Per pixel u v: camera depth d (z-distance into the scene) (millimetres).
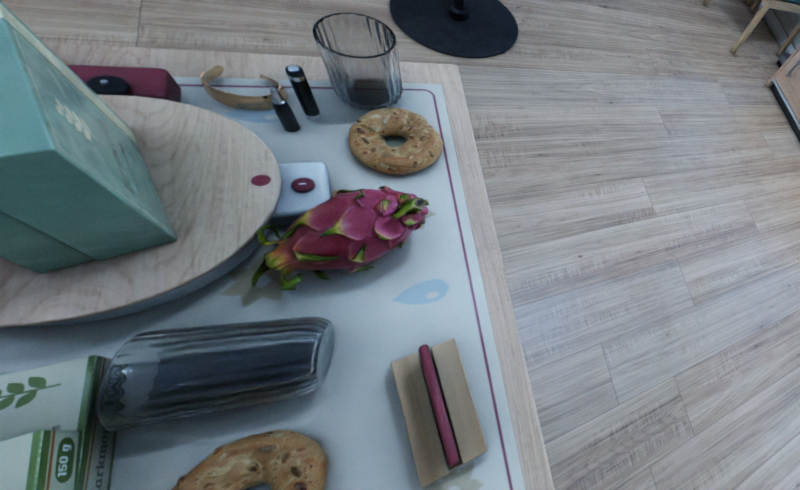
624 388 1172
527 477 387
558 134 1486
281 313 356
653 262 1427
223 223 333
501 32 1568
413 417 347
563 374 1109
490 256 467
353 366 363
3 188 218
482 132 1336
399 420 361
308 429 331
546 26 1725
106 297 284
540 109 1500
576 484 1004
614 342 1221
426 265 430
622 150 1605
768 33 2778
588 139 1545
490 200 1240
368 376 365
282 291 363
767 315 1572
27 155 212
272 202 356
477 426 366
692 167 1760
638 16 2101
